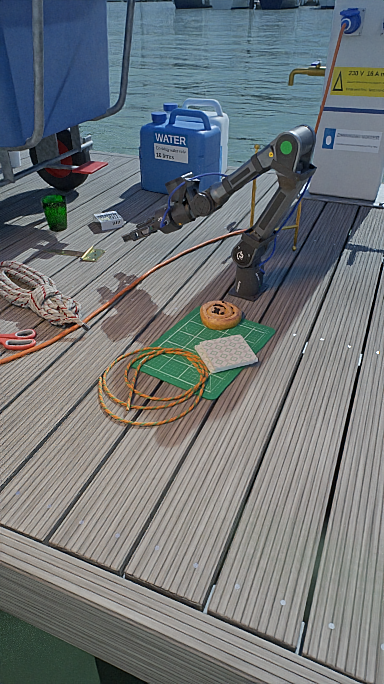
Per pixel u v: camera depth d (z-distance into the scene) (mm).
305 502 765
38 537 719
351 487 789
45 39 1332
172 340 1122
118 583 661
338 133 1773
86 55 1526
